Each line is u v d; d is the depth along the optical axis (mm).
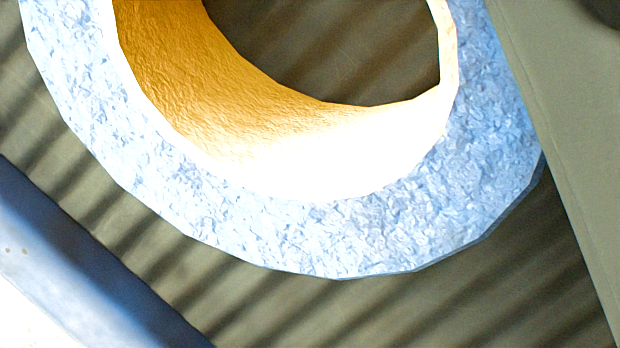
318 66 196
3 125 227
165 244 225
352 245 184
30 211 228
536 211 193
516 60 108
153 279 230
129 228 227
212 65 196
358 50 192
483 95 165
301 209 185
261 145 190
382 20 188
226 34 200
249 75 199
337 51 194
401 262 182
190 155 188
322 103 198
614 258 85
